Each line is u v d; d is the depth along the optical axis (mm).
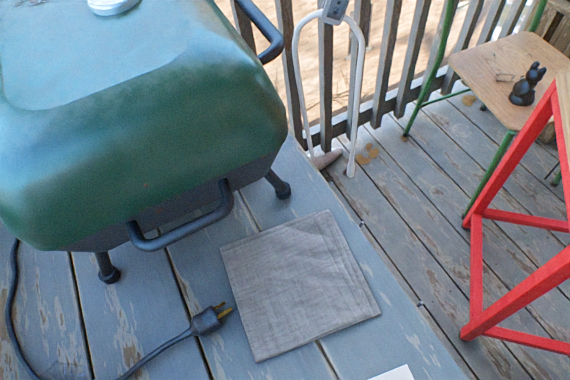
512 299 850
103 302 504
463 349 1183
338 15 371
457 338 1202
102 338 478
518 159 1031
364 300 468
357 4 1103
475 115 1701
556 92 819
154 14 399
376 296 474
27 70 366
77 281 525
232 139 382
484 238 1377
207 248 534
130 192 367
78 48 378
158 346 466
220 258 523
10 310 506
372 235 1437
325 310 465
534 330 1193
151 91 340
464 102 1746
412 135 1672
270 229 538
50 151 322
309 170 592
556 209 1413
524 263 1313
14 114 334
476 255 1208
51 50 381
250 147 399
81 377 455
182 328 475
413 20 1278
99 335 481
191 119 350
